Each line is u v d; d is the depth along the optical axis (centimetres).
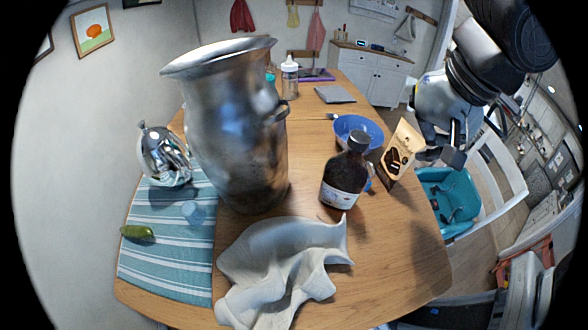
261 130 19.2
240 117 17.1
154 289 21.1
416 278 24.7
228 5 102.6
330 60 167.2
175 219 32.1
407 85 199.2
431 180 66.0
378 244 30.2
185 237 29.8
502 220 93.6
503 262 55.3
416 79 188.3
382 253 29.0
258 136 19.3
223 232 31.5
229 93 15.2
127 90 54.1
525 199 100.4
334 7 116.5
